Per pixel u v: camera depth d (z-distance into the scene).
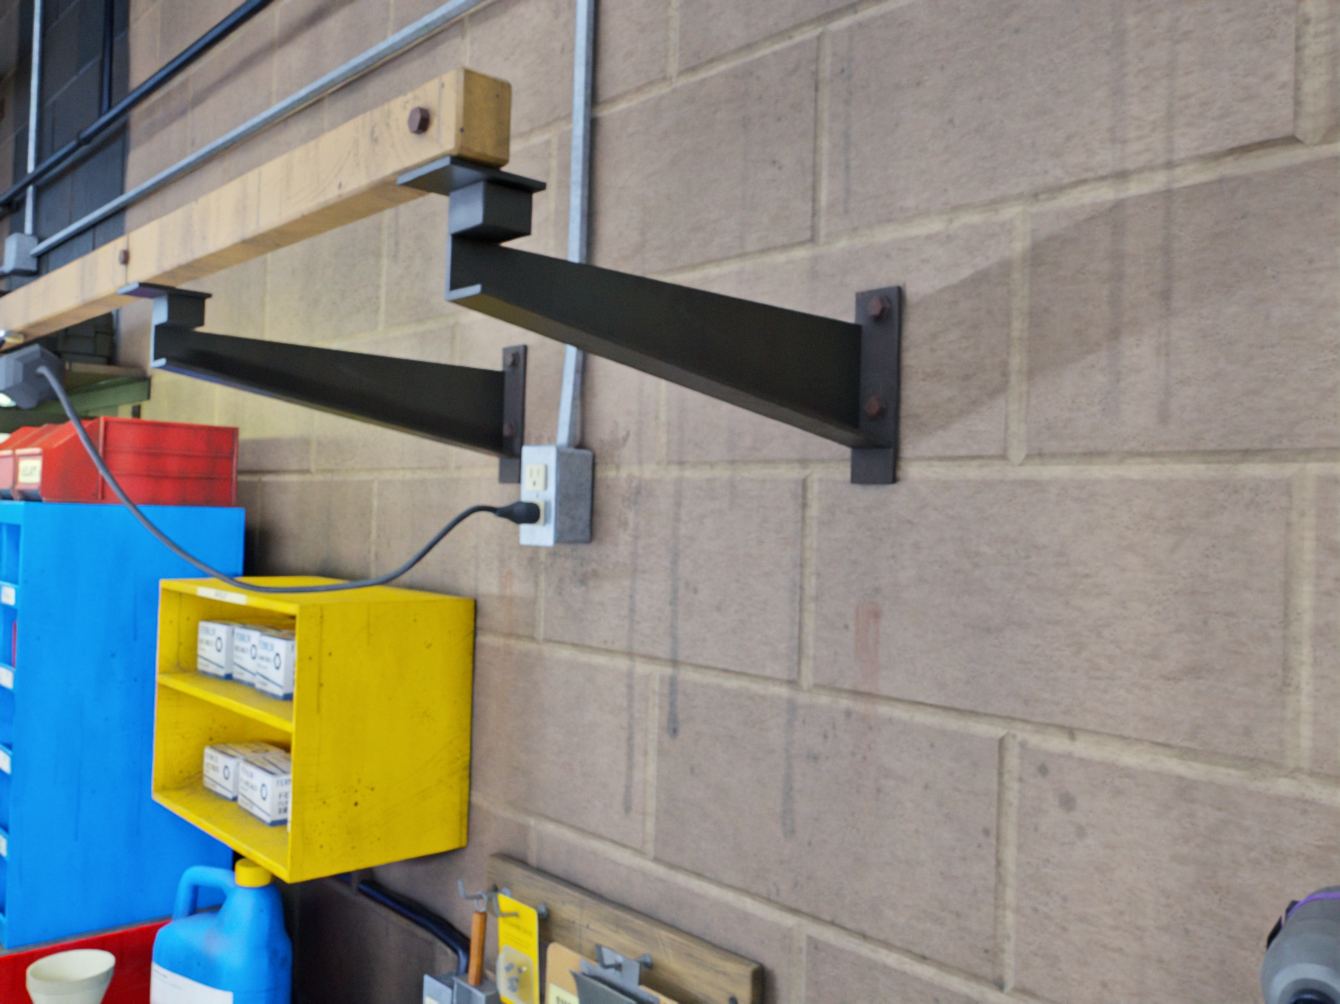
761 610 1.054
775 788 1.034
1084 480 0.824
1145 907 0.780
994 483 0.878
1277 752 0.721
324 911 1.687
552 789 1.282
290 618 1.710
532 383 1.338
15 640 1.611
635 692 1.183
